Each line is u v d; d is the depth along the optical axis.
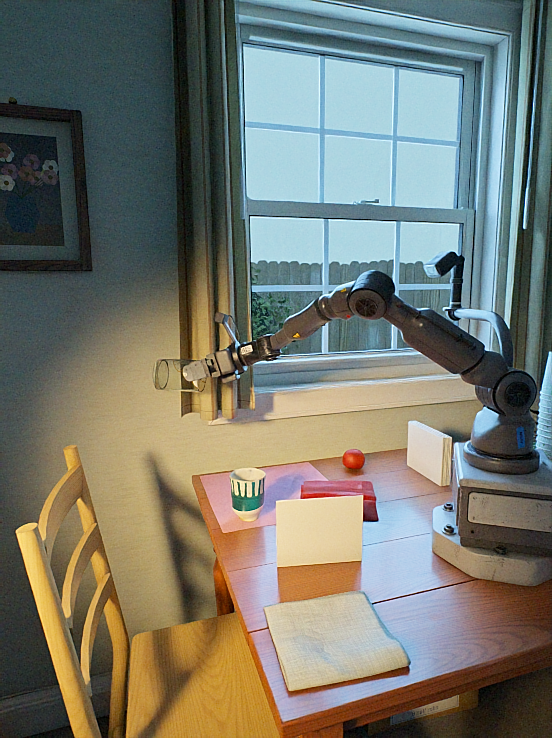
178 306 1.299
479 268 1.651
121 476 1.324
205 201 1.123
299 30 1.372
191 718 0.895
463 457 0.899
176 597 1.430
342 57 1.443
